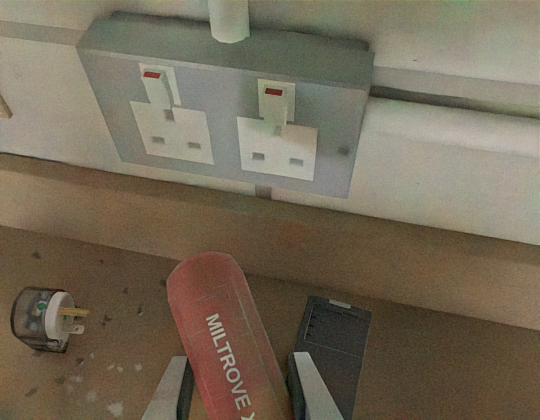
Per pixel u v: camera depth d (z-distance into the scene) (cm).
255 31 24.9
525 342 40.6
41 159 40.5
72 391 39.2
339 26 24.3
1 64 32.2
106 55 23.8
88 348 41.2
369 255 37.4
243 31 23.7
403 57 24.9
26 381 39.8
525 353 40.1
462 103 26.3
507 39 22.9
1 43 30.7
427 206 34.0
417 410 37.8
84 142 37.2
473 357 40.0
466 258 34.8
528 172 29.3
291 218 36.3
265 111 23.6
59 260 46.2
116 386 39.4
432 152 29.7
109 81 25.2
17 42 30.3
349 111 23.1
